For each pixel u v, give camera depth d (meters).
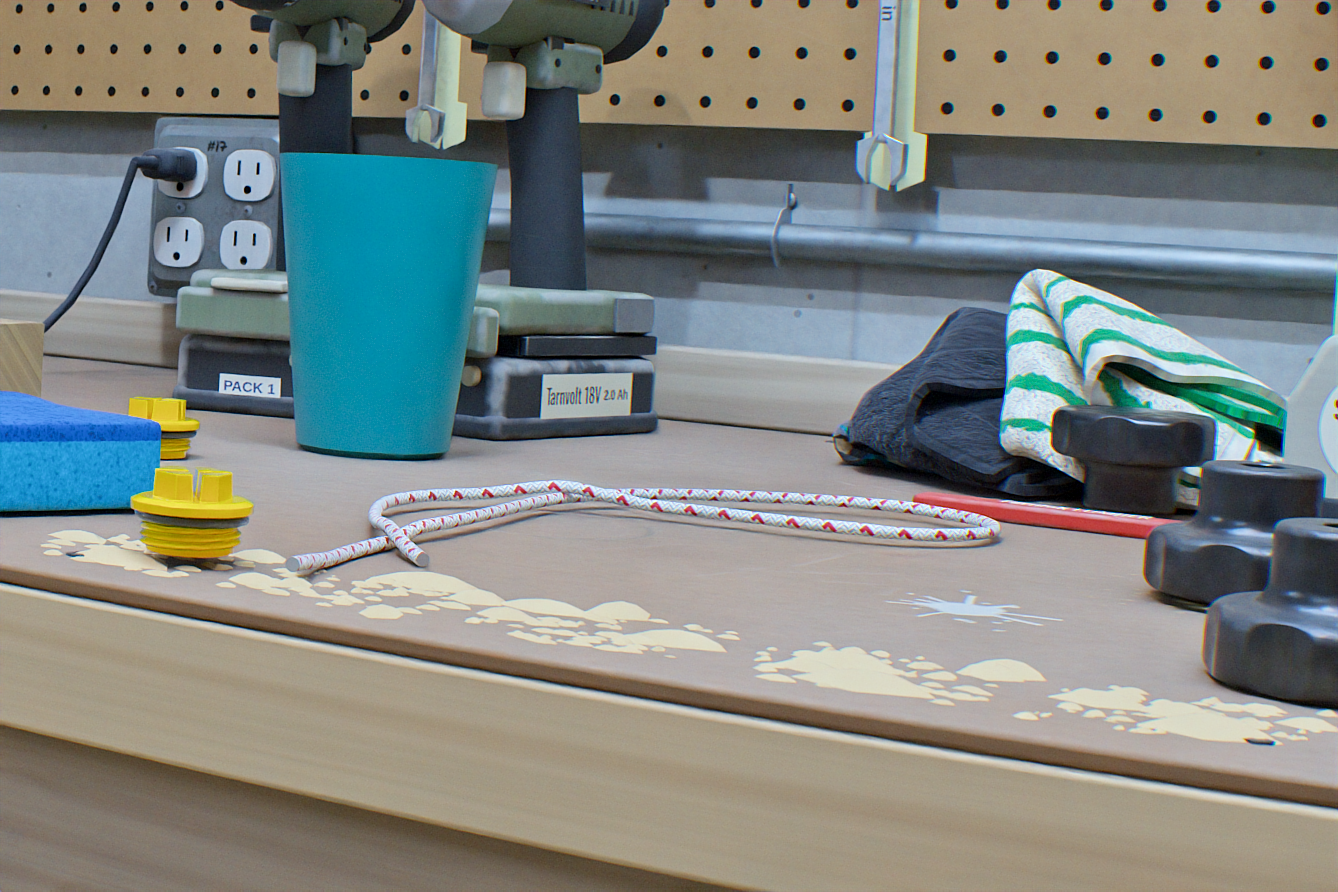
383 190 0.864
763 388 1.107
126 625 0.554
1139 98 0.988
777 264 1.110
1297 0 0.942
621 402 1.040
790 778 0.448
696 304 1.153
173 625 0.545
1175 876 0.398
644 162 1.172
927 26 1.052
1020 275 1.047
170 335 1.335
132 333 1.353
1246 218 0.979
